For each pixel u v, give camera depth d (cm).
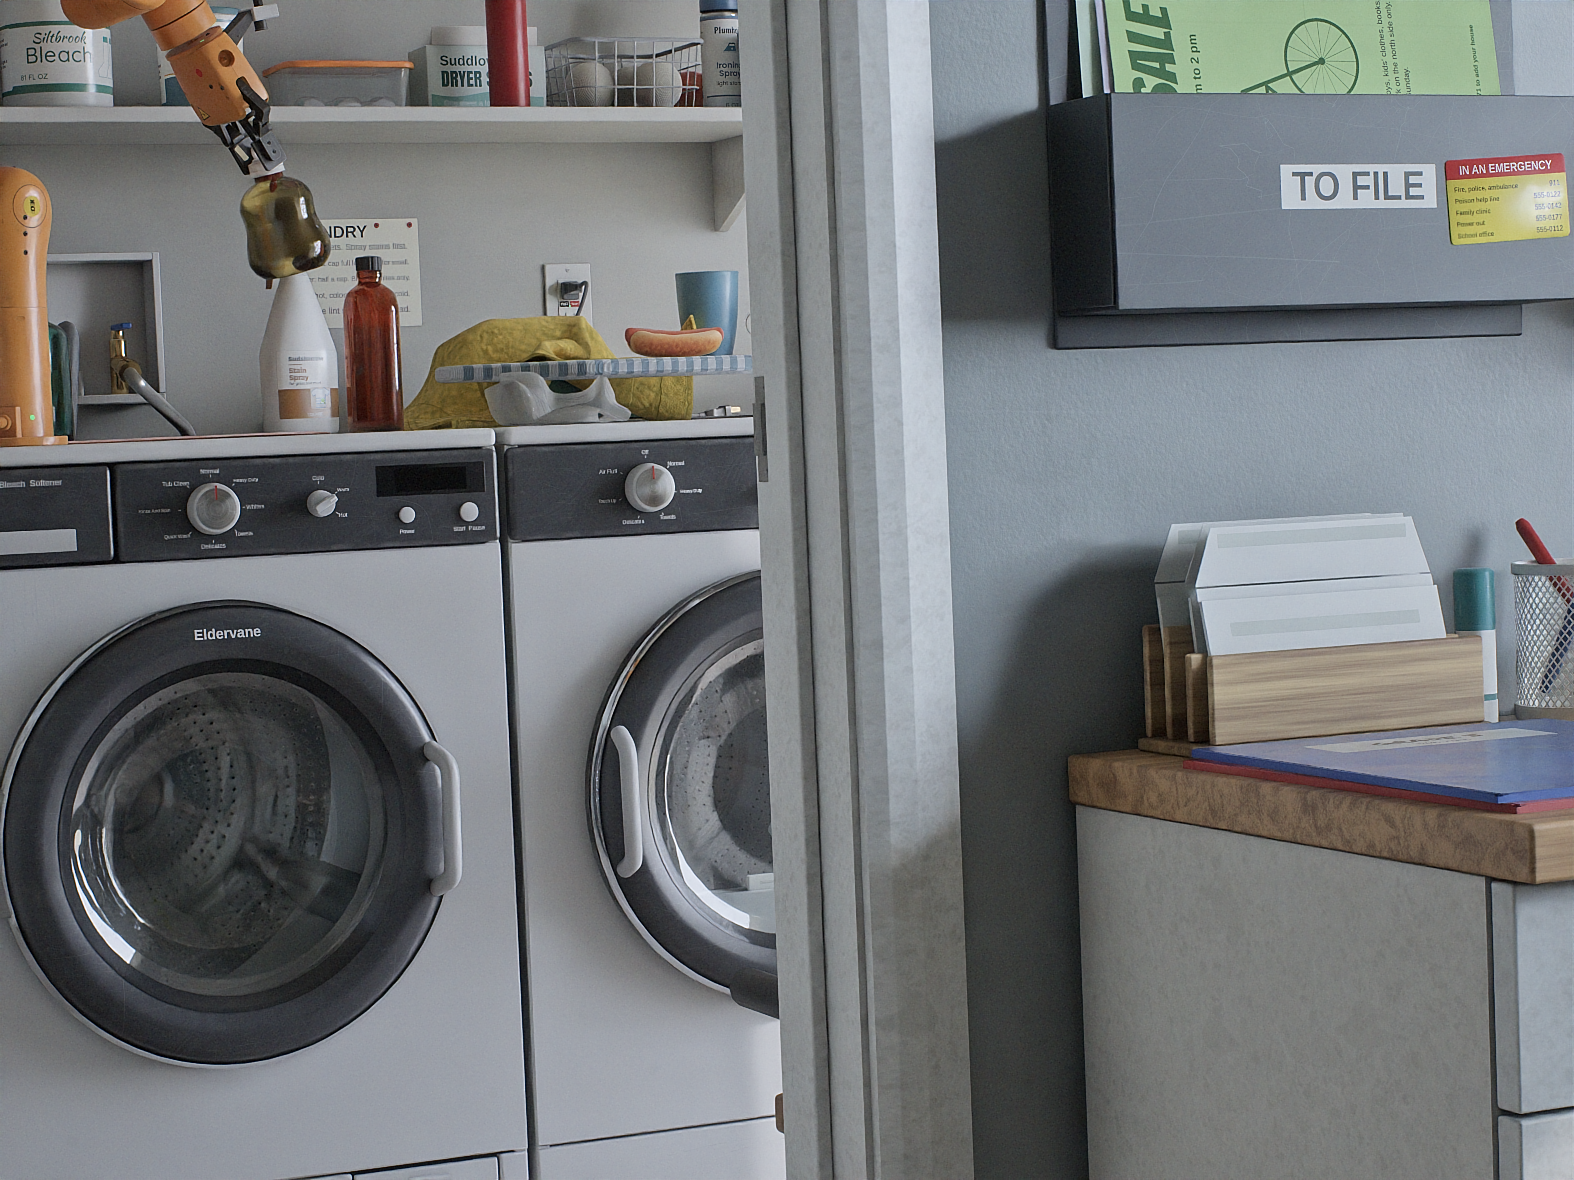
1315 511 204.5
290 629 371.0
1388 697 194.1
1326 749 183.7
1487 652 202.0
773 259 194.8
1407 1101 166.4
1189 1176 186.6
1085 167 192.0
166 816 422.9
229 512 369.4
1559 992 158.9
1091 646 198.2
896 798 191.2
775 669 200.7
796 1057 198.4
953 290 193.8
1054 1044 197.9
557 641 389.0
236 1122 374.5
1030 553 196.3
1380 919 167.7
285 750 429.6
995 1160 196.5
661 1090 395.9
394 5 460.6
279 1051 372.4
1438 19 206.0
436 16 463.1
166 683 367.1
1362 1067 170.0
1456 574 202.4
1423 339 207.5
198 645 366.4
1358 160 196.3
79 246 443.3
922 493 191.6
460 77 446.0
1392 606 197.1
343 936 378.7
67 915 361.7
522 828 388.1
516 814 389.5
